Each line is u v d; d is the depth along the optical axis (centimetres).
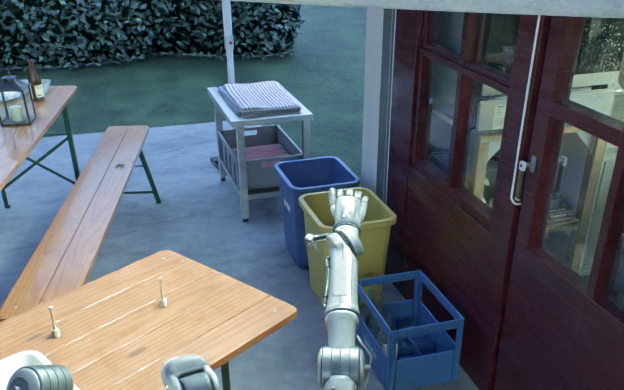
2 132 350.6
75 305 208.3
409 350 297.4
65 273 279.0
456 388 281.2
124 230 407.7
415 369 275.4
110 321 200.7
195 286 217.8
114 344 190.8
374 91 335.4
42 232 405.5
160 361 184.0
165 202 443.3
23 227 411.3
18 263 372.8
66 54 757.6
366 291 325.9
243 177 402.4
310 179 378.6
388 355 268.7
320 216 338.0
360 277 320.2
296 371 290.5
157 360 184.6
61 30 733.9
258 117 389.5
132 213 428.6
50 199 447.4
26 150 327.5
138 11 753.4
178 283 219.4
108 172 375.5
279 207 436.7
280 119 391.2
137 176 482.4
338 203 171.6
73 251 295.5
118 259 376.5
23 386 128.0
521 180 222.4
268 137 466.2
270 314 203.7
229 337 193.5
